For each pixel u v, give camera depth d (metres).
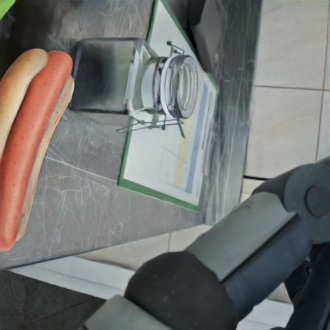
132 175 0.441
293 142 0.764
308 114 0.758
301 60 0.770
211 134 0.699
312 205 0.080
